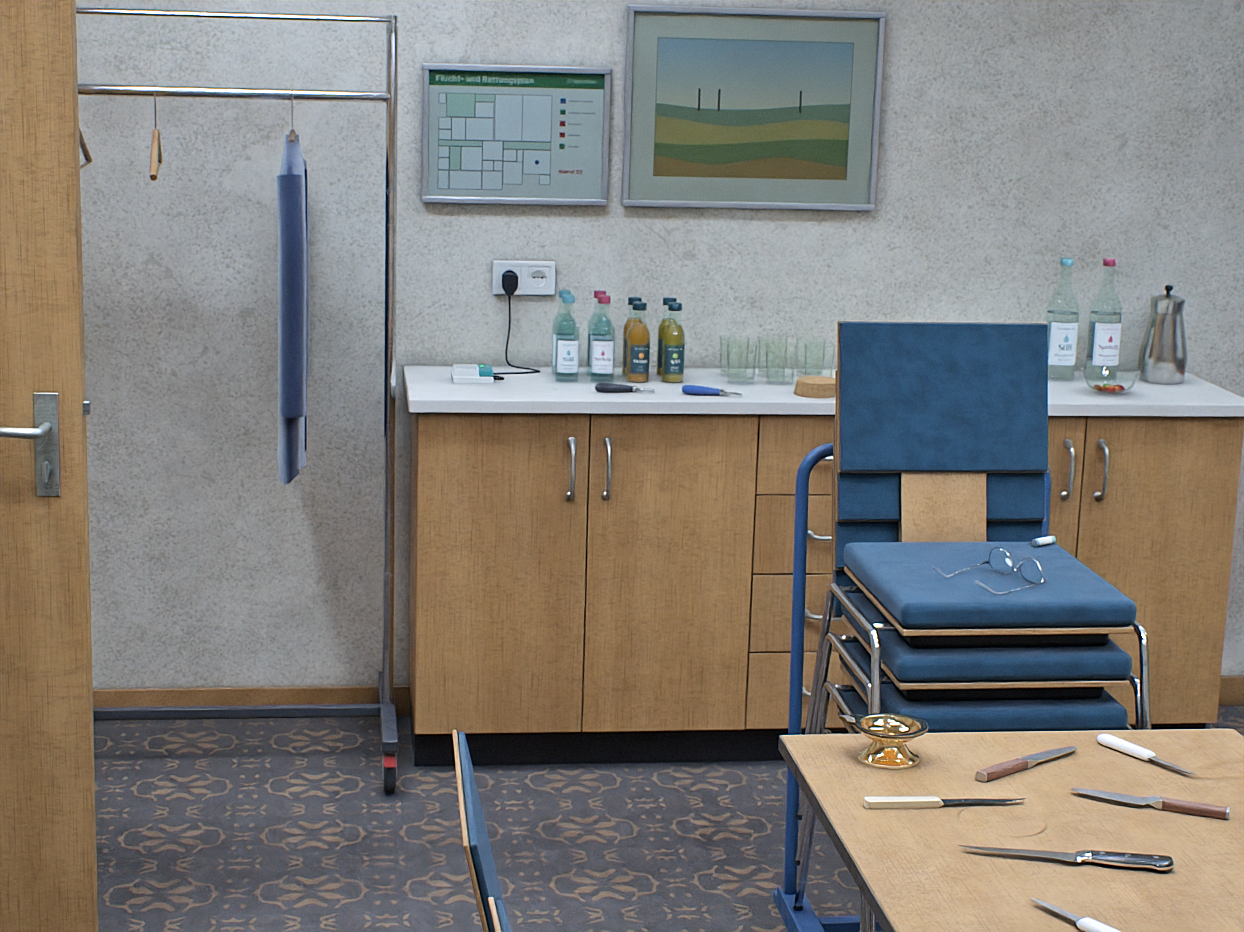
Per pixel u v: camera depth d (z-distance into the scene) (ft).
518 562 16.141
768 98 17.004
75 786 12.386
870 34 16.996
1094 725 11.540
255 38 16.432
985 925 8.243
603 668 16.412
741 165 17.093
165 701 17.446
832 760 9.990
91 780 12.397
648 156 16.983
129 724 17.346
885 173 17.291
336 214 16.802
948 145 17.306
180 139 16.526
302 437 15.640
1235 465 16.709
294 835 15.177
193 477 17.113
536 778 16.425
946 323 12.735
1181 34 17.351
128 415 16.939
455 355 17.167
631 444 16.052
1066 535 16.657
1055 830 9.221
